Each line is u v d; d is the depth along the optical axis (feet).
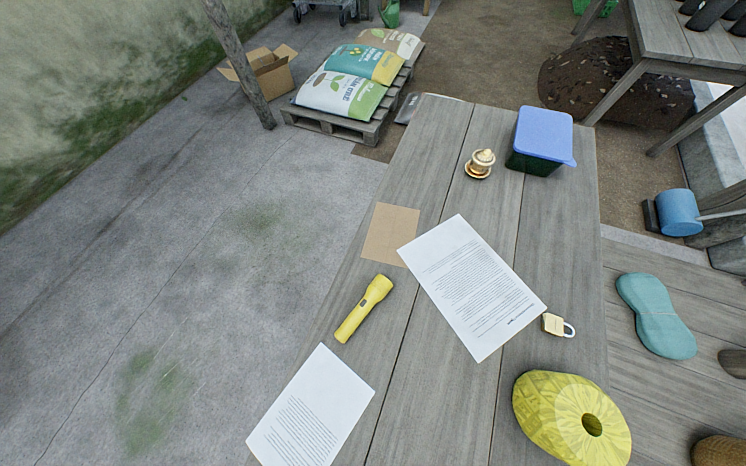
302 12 9.390
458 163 2.398
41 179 5.189
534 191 2.210
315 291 4.176
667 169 5.213
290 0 9.863
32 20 4.463
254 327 3.922
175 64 6.816
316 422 1.443
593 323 1.659
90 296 4.261
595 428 1.132
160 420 3.368
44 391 3.582
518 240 1.978
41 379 3.659
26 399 3.540
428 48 7.963
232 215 4.999
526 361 1.563
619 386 3.377
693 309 3.830
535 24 8.519
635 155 5.434
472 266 1.877
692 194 4.250
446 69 7.336
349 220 4.850
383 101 5.948
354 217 4.880
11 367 3.752
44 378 3.664
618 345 3.621
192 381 3.583
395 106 6.428
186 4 6.601
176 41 6.661
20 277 4.479
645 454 3.040
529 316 1.692
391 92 6.116
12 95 4.523
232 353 3.748
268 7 9.016
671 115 5.324
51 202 5.321
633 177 5.139
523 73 7.106
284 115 6.076
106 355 3.791
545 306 1.721
